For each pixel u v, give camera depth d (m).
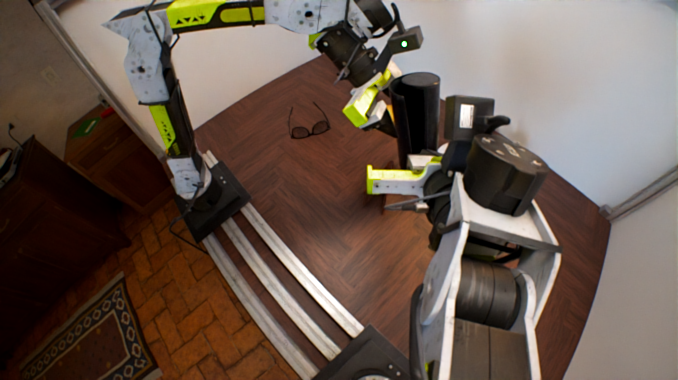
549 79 0.473
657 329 0.194
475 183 0.154
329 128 0.733
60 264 1.019
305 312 0.442
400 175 0.272
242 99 0.871
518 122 0.624
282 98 0.850
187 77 0.663
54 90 0.854
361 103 0.323
